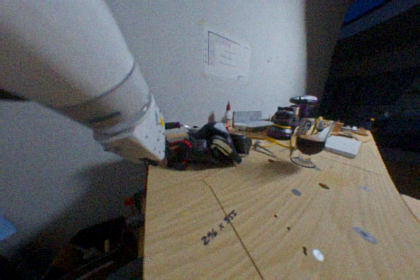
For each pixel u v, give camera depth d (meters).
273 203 0.161
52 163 0.374
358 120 3.030
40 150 0.345
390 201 0.146
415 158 1.827
